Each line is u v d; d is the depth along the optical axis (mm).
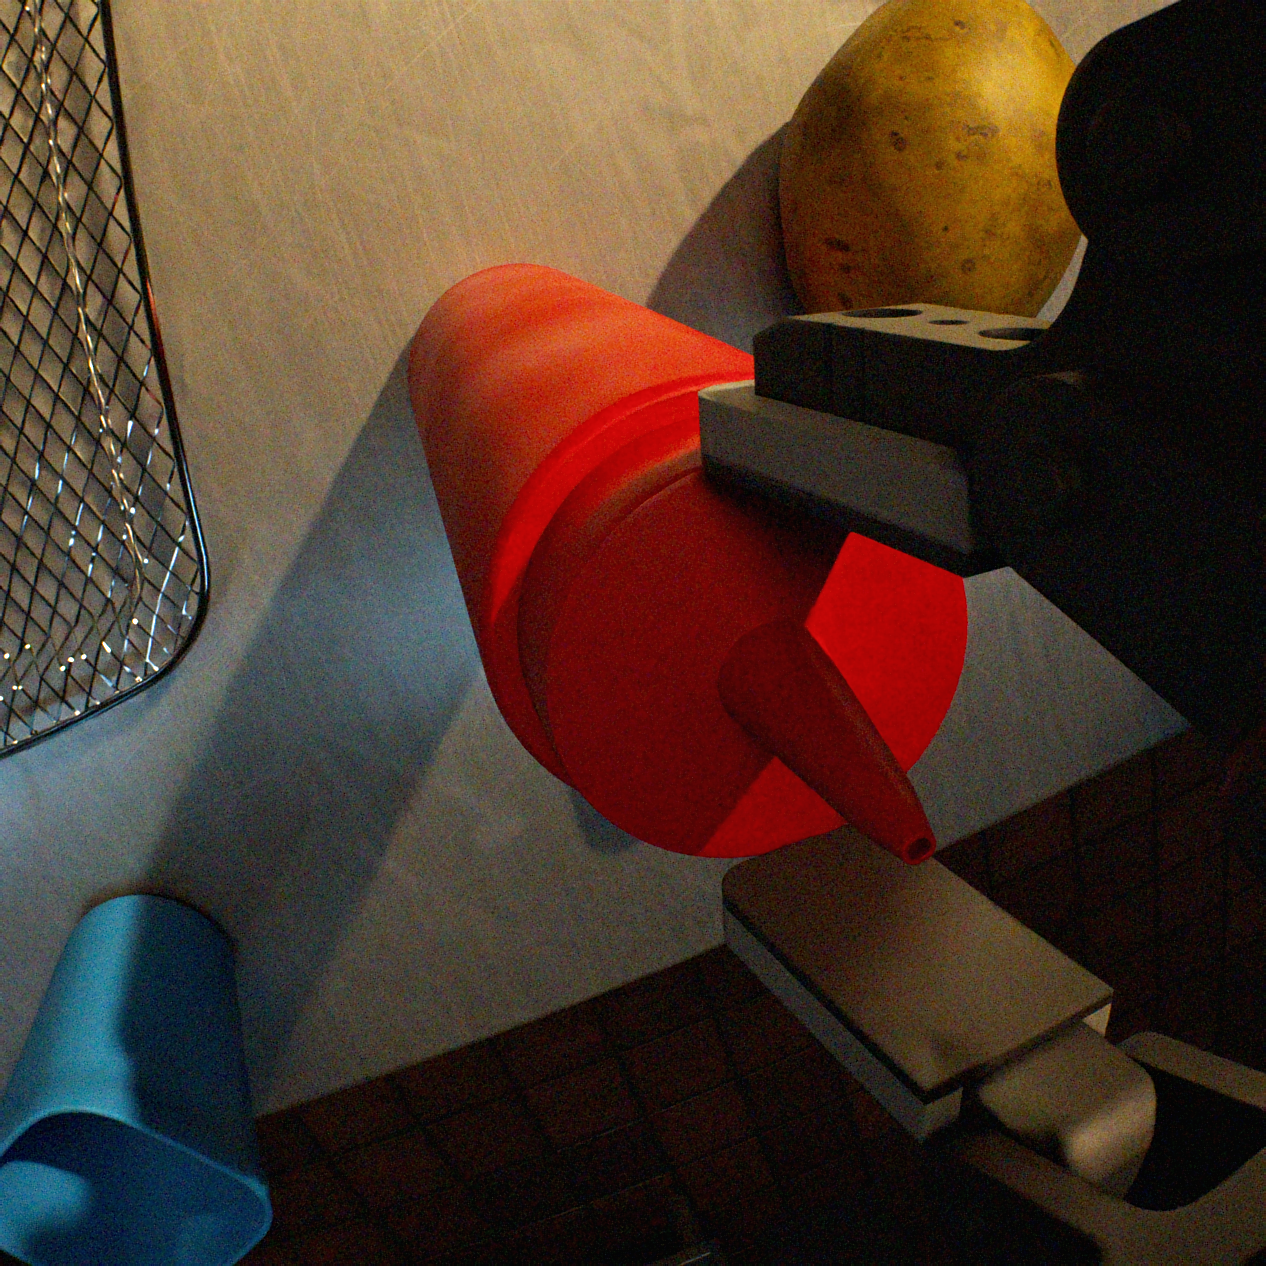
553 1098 1562
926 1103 85
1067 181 51
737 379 115
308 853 303
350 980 322
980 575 327
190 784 286
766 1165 1748
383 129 239
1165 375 55
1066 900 1692
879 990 97
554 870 326
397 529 276
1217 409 52
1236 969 1918
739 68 255
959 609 115
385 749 297
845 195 222
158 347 233
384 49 233
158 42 218
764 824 119
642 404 113
